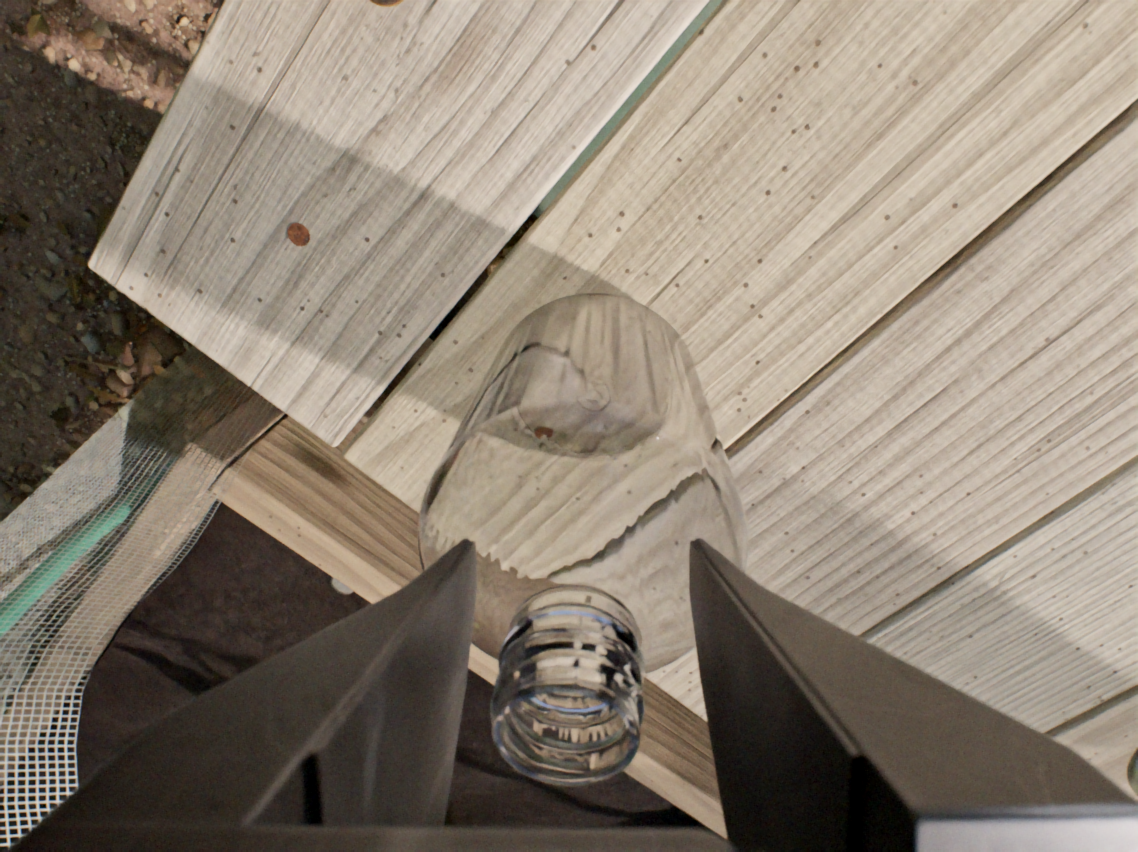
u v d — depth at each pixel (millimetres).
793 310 226
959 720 62
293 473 338
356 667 74
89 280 1032
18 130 935
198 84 206
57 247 1012
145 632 412
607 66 196
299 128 210
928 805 51
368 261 228
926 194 206
